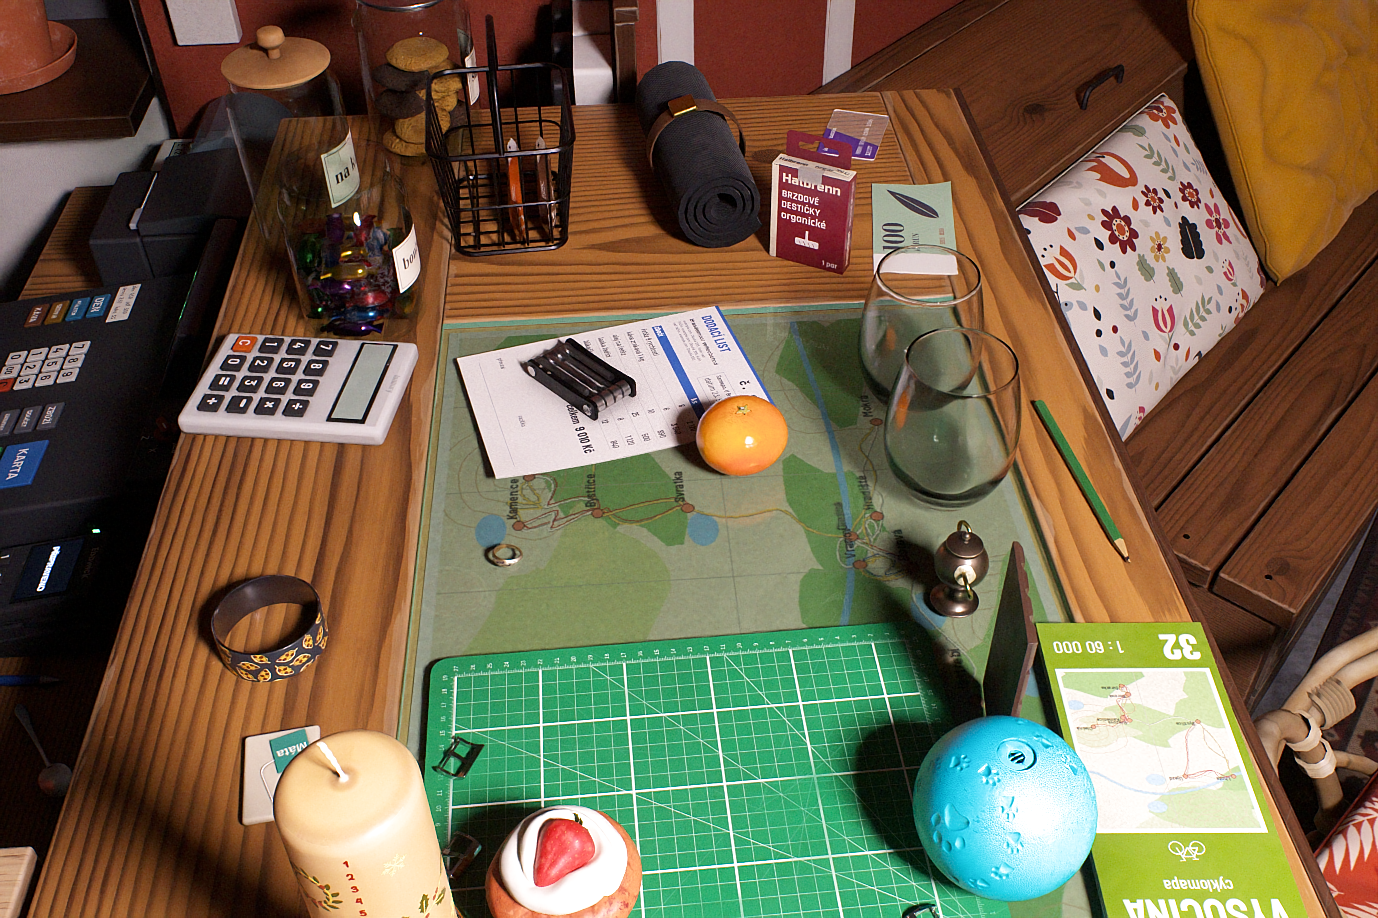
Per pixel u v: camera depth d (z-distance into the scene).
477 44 1.590
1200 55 1.865
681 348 1.039
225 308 1.089
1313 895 0.694
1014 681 0.697
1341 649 1.273
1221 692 0.783
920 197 1.195
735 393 0.999
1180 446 1.715
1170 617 0.834
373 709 0.791
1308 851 0.713
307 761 0.468
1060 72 1.912
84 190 1.659
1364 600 2.079
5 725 1.063
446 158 1.060
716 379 1.011
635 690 0.795
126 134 1.585
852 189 1.064
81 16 1.772
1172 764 0.747
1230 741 0.758
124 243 1.389
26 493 1.155
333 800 0.455
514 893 0.632
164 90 1.657
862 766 0.754
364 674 0.810
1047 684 0.796
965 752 0.660
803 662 0.809
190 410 0.967
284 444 0.966
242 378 0.993
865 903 0.692
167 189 1.423
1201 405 1.773
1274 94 1.869
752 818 0.730
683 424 0.974
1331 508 1.628
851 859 0.711
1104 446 0.950
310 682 0.807
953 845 0.650
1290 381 1.806
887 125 1.293
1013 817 0.637
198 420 0.961
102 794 0.751
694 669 0.806
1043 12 2.058
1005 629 0.729
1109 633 0.817
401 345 1.020
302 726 0.783
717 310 1.075
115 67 1.661
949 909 0.689
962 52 1.963
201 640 0.832
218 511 0.916
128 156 1.713
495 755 0.763
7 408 1.251
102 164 1.718
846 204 1.065
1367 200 2.135
